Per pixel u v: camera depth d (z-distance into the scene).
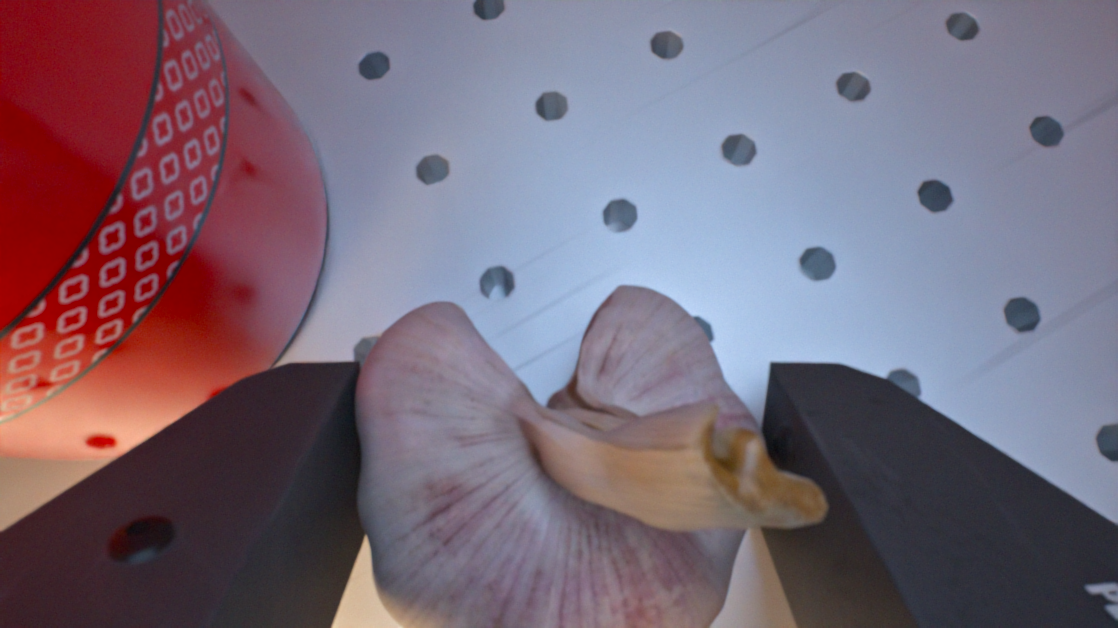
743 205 0.131
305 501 0.082
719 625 0.115
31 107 0.063
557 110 0.146
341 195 0.135
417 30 0.143
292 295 0.121
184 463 0.081
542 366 0.126
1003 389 0.122
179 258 0.090
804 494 0.057
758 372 0.124
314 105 0.140
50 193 0.068
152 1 0.079
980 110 0.133
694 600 0.086
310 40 0.143
